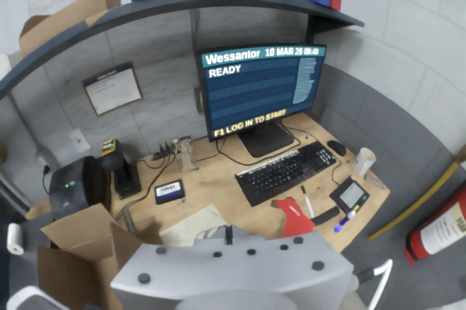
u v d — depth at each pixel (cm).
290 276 5.7
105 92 47.7
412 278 36.3
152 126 67.2
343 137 74.9
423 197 35.2
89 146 55.9
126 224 46.8
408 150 42.6
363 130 62.2
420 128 35.5
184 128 75.9
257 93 55.9
